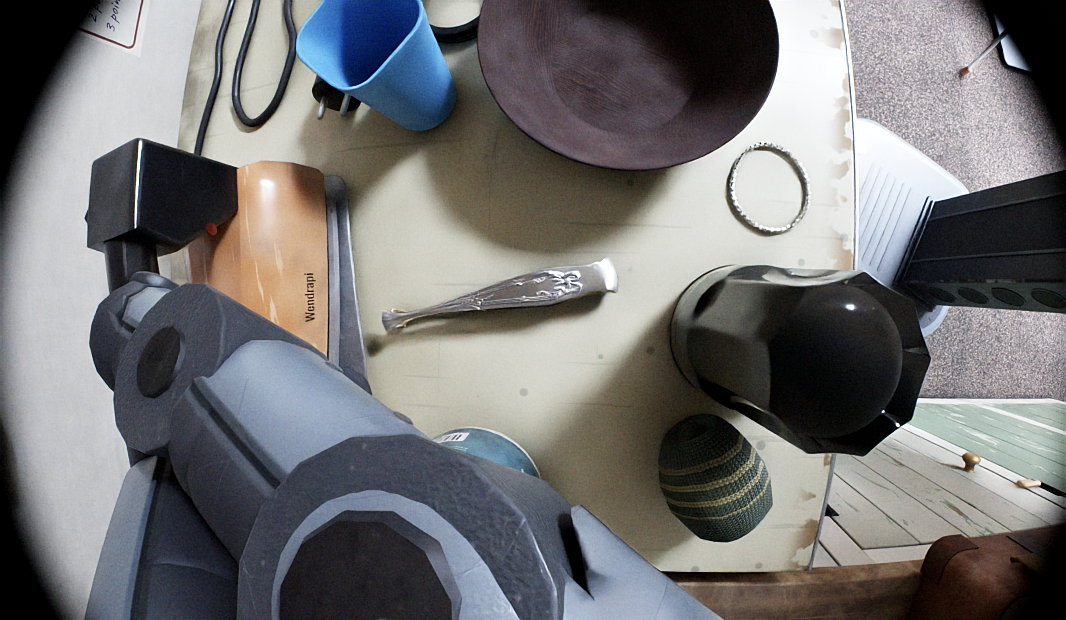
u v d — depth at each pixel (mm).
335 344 291
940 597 262
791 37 249
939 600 262
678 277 278
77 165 227
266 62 297
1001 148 926
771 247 268
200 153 310
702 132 242
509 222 287
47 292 216
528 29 253
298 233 253
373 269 303
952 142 953
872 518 434
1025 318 969
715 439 231
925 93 948
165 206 177
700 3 238
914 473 548
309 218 261
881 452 646
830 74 248
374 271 303
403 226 297
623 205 277
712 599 319
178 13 281
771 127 259
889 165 773
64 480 227
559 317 290
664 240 276
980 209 600
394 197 295
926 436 713
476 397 303
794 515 284
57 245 221
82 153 229
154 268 181
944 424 787
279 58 295
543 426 299
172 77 296
